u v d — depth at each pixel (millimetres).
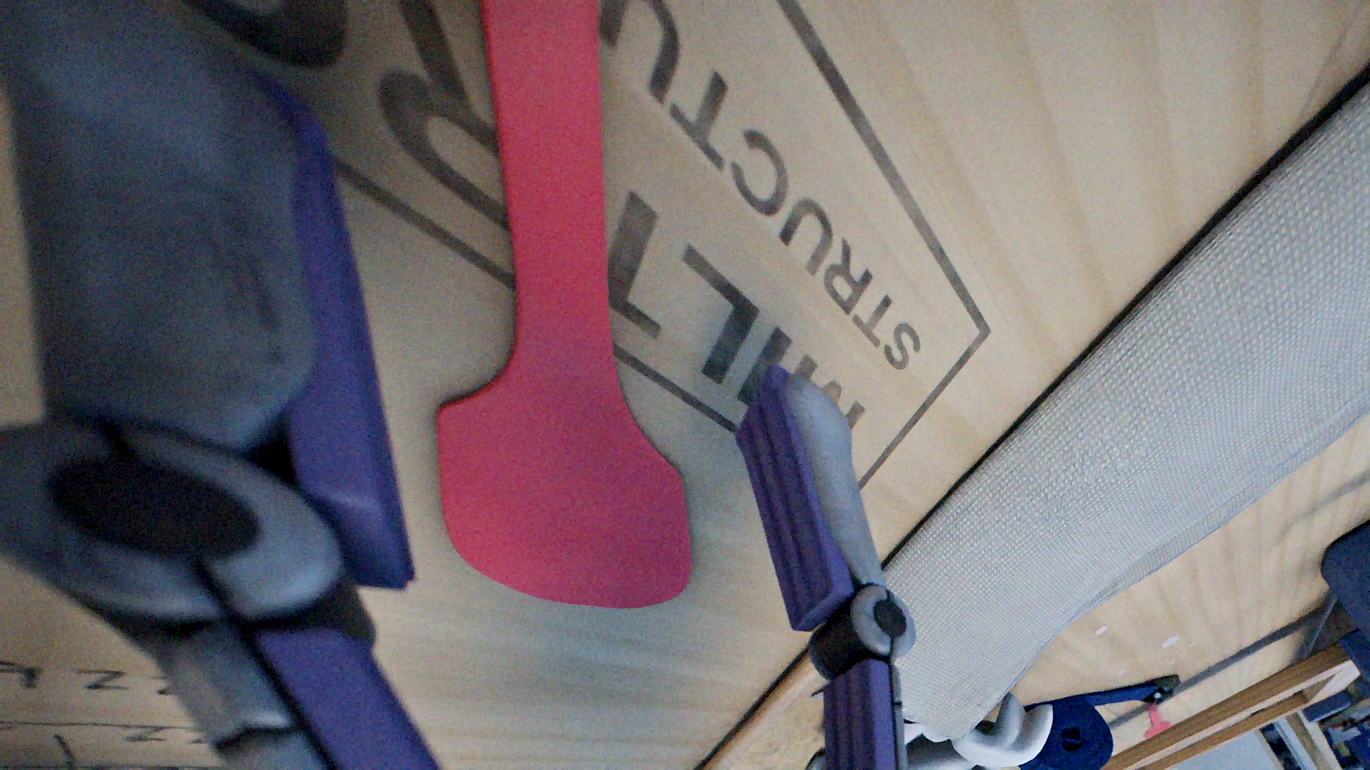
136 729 103
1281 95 80
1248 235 92
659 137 60
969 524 135
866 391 97
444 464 80
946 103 66
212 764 119
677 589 120
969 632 168
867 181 70
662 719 177
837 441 69
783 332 83
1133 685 395
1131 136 77
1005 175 75
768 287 77
